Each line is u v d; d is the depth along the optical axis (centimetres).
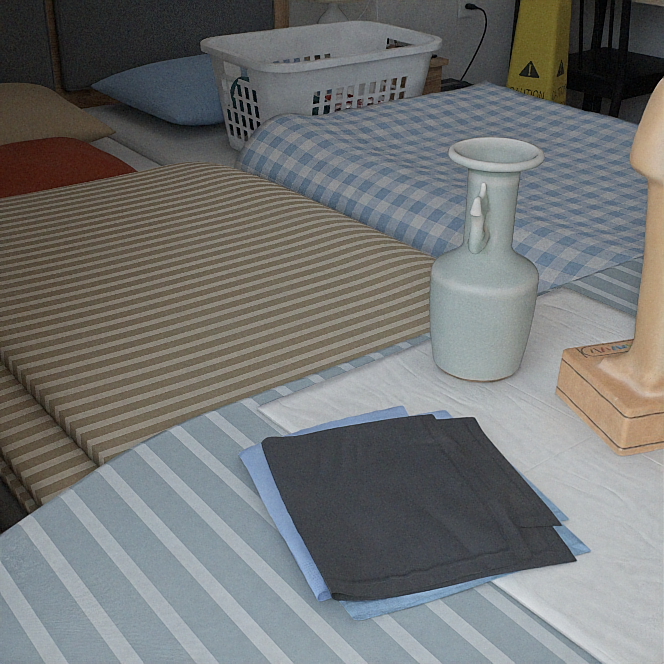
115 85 276.1
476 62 396.4
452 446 63.5
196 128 266.6
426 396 71.3
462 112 229.7
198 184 190.8
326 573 52.2
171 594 53.0
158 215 175.9
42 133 233.8
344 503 58.2
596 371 67.6
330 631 50.7
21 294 145.0
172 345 132.5
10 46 271.9
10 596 52.8
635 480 62.6
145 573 54.5
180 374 125.5
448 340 71.9
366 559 54.0
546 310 84.1
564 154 205.6
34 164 201.3
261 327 137.9
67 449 113.2
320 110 233.8
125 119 276.1
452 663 48.9
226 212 177.9
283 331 136.9
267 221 174.1
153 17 294.2
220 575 54.4
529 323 71.9
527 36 275.0
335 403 70.2
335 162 196.9
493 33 395.9
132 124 271.5
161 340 133.7
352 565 53.5
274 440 63.2
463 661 49.1
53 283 149.1
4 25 268.9
